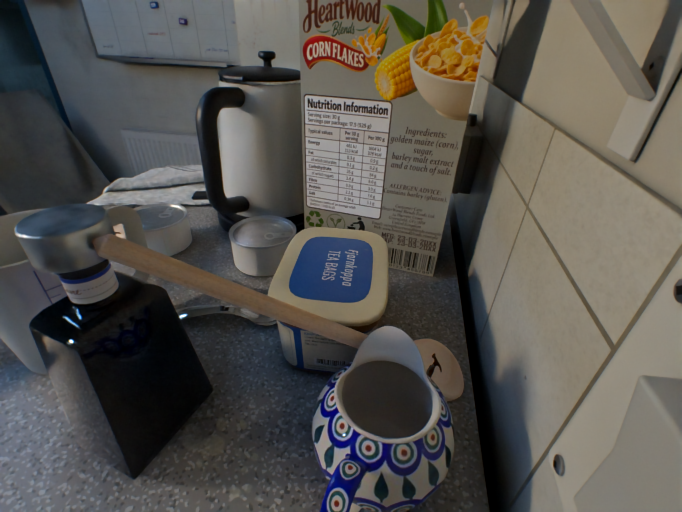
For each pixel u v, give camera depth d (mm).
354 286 299
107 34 1854
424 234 424
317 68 367
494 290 329
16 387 297
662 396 60
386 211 425
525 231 271
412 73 341
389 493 189
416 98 351
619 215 158
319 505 230
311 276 309
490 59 527
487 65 544
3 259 306
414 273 458
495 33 517
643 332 79
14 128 1728
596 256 171
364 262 331
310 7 341
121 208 335
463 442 269
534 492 200
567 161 216
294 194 504
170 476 242
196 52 1809
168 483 238
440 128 358
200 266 456
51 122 1870
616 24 192
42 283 257
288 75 440
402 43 331
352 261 332
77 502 227
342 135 395
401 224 428
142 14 1766
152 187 657
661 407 59
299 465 250
